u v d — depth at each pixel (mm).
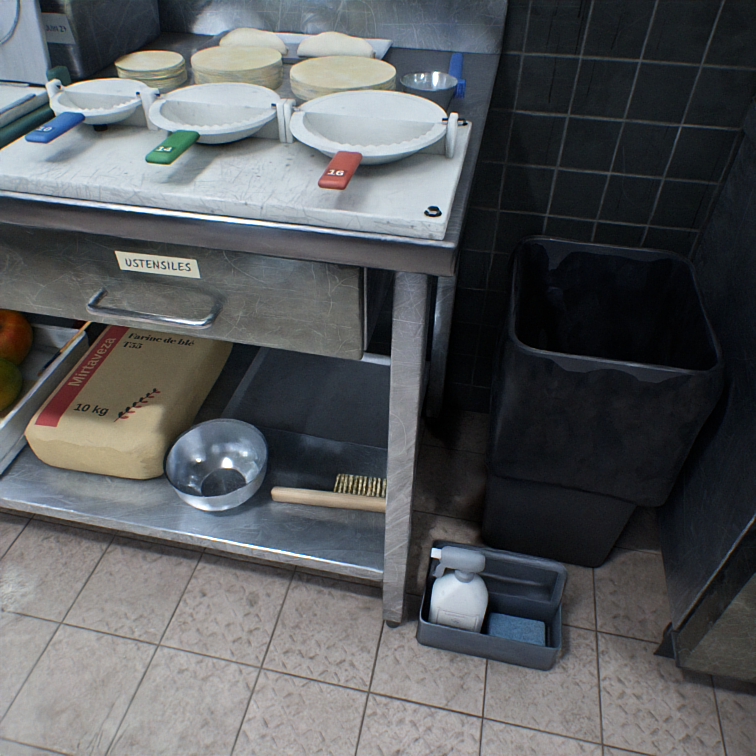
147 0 1077
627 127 1149
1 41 813
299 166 686
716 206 1198
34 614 1259
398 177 668
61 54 932
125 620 1251
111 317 782
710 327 1010
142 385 1303
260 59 931
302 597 1293
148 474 1232
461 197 679
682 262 1170
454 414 1698
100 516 1199
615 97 1120
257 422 1388
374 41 1113
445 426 1664
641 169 1193
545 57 1101
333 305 697
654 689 1164
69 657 1195
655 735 1105
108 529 1411
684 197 1211
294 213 620
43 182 658
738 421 962
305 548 1151
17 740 1087
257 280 695
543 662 1160
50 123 681
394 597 1155
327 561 1132
